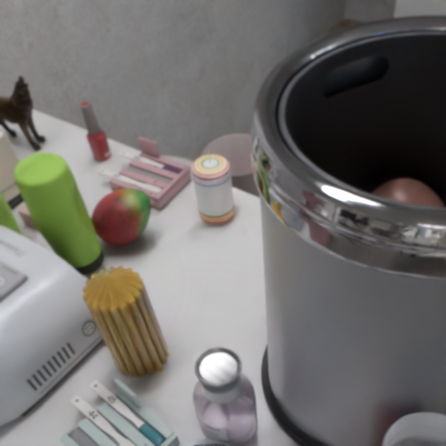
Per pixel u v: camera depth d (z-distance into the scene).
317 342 0.349
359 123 0.376
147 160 0.721
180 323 0.584
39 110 1.091
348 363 0.347
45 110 1.103
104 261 0.645
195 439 0.490
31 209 0.542
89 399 0.535
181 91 1.416
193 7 1.306
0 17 0.938
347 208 0.240
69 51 1.083
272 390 0.509
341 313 0.308
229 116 1.650
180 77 1.387
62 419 0.523
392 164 0.411
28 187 0.518
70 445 0.482
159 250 0.651
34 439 0.513
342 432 0.439
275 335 0.407
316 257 0.284
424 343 0.308
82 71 1.132
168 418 0.518
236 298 0.601
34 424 0.522
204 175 0.607
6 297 0.487
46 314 0.499
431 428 0.393
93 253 0.617
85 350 0.554
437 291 0.267
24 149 0.785
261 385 0.534
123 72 1.224
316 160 0.380
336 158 0.393
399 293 0.274
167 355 0.558
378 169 0.415
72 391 0.541
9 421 0.518
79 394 0.539
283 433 0.503
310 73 0.317
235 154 1.656
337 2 1.854
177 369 0.550
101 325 0.474
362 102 0.362
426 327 0.295
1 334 0.476
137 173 0.704
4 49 0.971
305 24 1.754
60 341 0.518
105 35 1.136
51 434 0.515
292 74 0.311
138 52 1.232
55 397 0.538
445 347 0.313
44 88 1.077
